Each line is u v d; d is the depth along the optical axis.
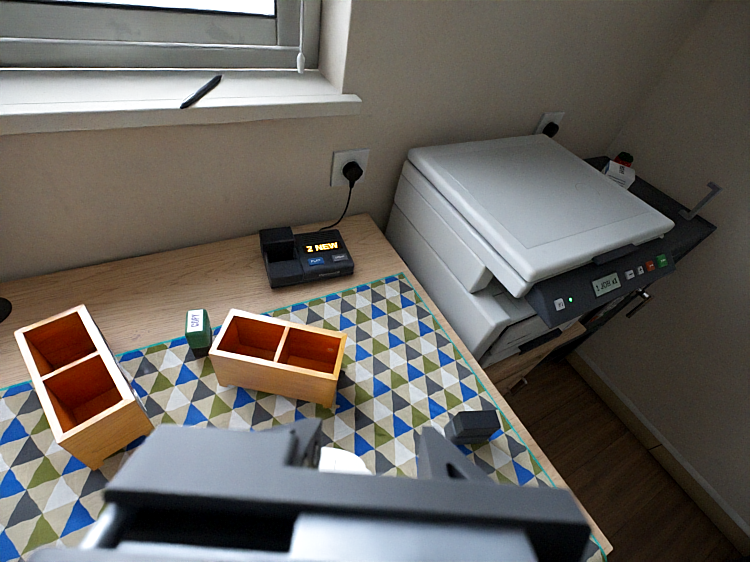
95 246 0.638
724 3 0.921
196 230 0.712
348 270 0.713
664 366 1.257
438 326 0.681
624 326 1.346
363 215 0.874
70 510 0.411
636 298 1.284
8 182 0.509
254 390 0.539
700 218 1.032
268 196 0.733
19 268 0.604
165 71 0.585
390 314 0.681
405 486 0.066
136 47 0.552
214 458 0.070
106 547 0.059
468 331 0.709
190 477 0.065
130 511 0.064
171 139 0.568
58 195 0.551
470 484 0.067
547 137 0.897
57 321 0.461
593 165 1.155
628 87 1.039
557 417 1.406
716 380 1.132
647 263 0.674
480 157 0.759
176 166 0.602
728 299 1.057
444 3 0.612
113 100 0.496
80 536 0.398
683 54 1.014
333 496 0.063
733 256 1.024
